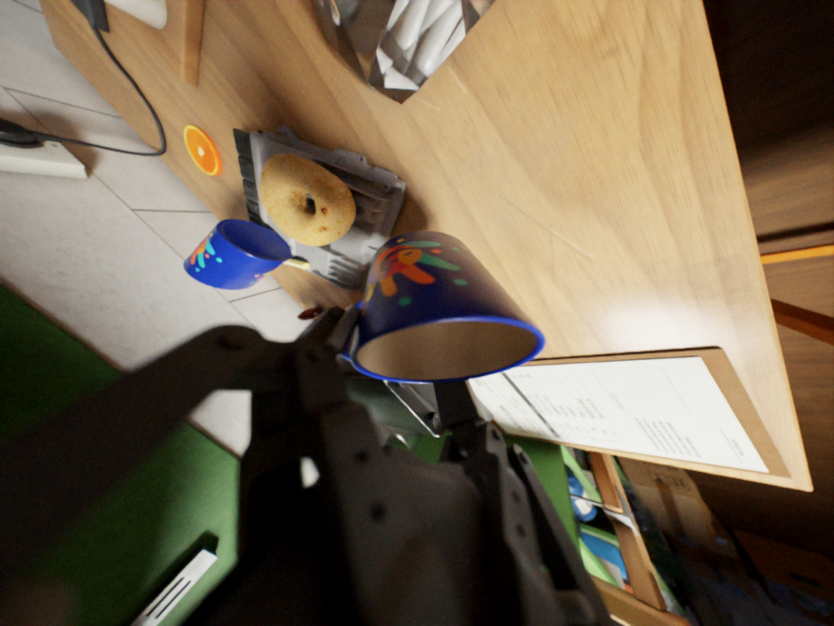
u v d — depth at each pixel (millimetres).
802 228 563
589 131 133
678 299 160
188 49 214
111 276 285
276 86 205
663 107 116
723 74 492
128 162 347
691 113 113
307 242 216
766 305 142
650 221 143
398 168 198
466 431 88
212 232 210
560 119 135
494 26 126
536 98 135
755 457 197
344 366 188
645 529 1102
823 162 498
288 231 215
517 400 303
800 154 505
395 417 165
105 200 310
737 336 157
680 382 189
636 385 209
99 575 200
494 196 176
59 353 230
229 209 363
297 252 291
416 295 67
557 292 197
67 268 261
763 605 1315
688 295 156
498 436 82
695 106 112
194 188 375
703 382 181
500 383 298
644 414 224
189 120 284
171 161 359
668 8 100
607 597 201
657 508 1118
